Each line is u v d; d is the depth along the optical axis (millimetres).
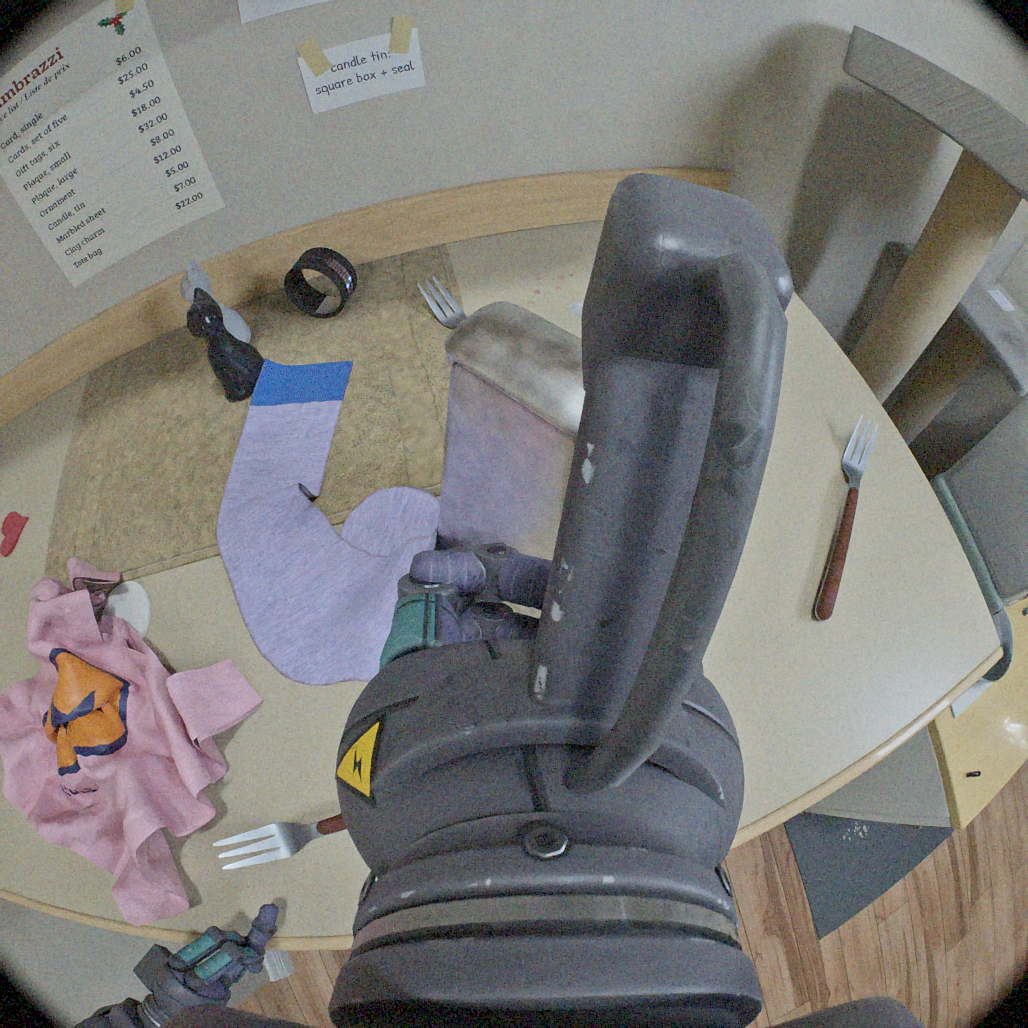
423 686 57
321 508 354
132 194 313
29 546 346
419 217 466
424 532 346
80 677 232
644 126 428
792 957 674
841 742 270
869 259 685
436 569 106
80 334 402
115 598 319
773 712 284
